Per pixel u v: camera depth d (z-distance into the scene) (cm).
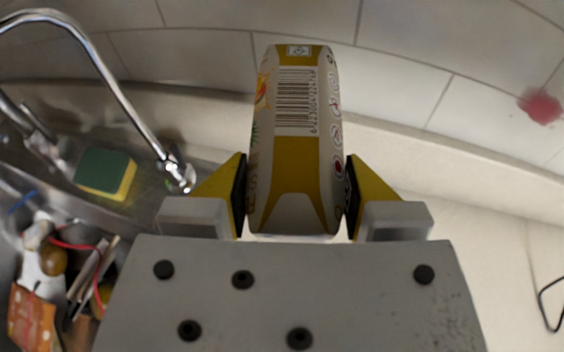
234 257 7.7
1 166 39.9
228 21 19.8
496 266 28.9
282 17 18.6
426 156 26.5
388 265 7.4
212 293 6.8
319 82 13.4
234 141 33.7
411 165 28.7
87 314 44.8
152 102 30.0
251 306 6.6
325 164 11.9
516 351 23.8
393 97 22.8
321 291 6.9
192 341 5.7
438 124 23.9
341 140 13.2
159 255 7.7
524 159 23.3
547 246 29.1
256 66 23.8
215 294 6.8
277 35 20.2
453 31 15.3
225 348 5.7
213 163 35.5
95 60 16.2
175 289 6.8
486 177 26.3
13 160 37.8
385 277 7.1
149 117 33.3
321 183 11.6
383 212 9.0
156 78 28.0
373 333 5.9
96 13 20.1
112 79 18.5
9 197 45.0
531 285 27.2
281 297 6.8
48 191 39.3
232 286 7.0
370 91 23.0
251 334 6.0
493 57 15.6
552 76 14.2
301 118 12.7
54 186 35.1
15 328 34.9
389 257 7.6
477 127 22.4
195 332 5.8
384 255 7.7
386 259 7.6
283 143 12.3
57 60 27.4
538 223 30.6
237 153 12.7
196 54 23.8
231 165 11.9
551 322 24.4
